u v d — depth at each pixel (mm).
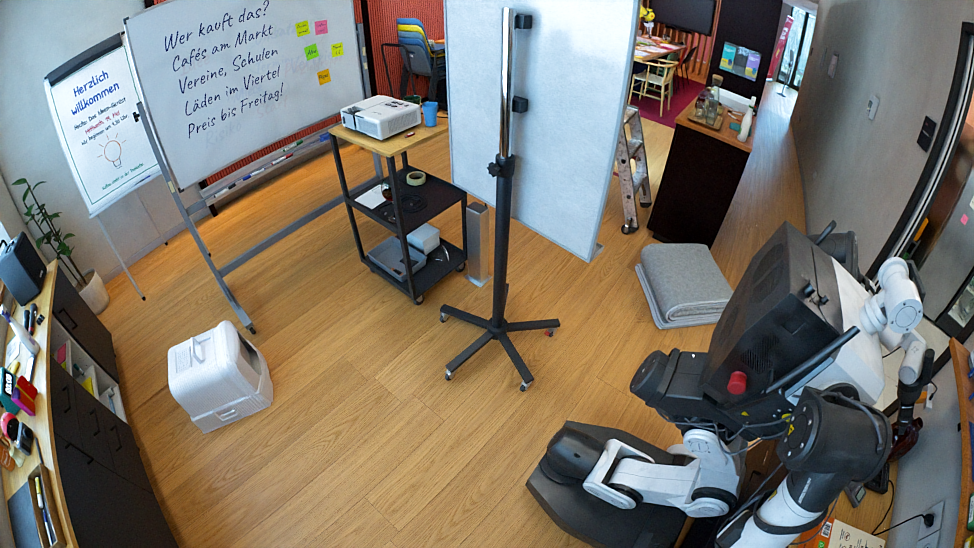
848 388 308
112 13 1335
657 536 946
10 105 890
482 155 1356
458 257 2166
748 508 744
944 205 1297
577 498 1128
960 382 251
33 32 816
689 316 1823
